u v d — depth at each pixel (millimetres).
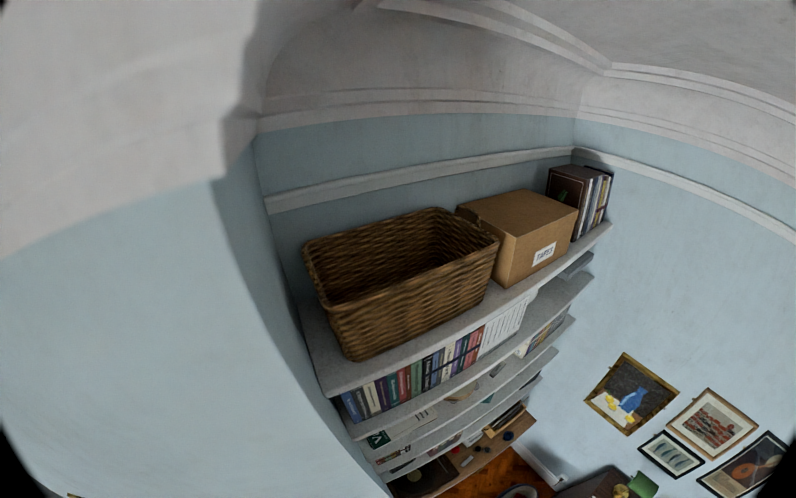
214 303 148
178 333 138
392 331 459
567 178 775
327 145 532
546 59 587
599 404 998
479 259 498
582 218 783
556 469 1282
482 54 533
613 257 936
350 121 537
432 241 733
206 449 183
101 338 99
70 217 67
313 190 530
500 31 398
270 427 218
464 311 559
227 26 72
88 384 90
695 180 536
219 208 139
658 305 729
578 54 521
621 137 793
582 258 968
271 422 215
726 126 352
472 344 665
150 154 89
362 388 505
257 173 472
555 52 490
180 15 58
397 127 595
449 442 1051
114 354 108
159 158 93
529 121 815
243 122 208
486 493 1408
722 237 450
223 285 148
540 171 948
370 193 625
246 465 227
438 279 453
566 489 1101
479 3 309
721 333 421
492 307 580
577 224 776
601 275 1006
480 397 868
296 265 595
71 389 74
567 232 701
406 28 398
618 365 902
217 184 144
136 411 125
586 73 694
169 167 98
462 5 324
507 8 331
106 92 56
